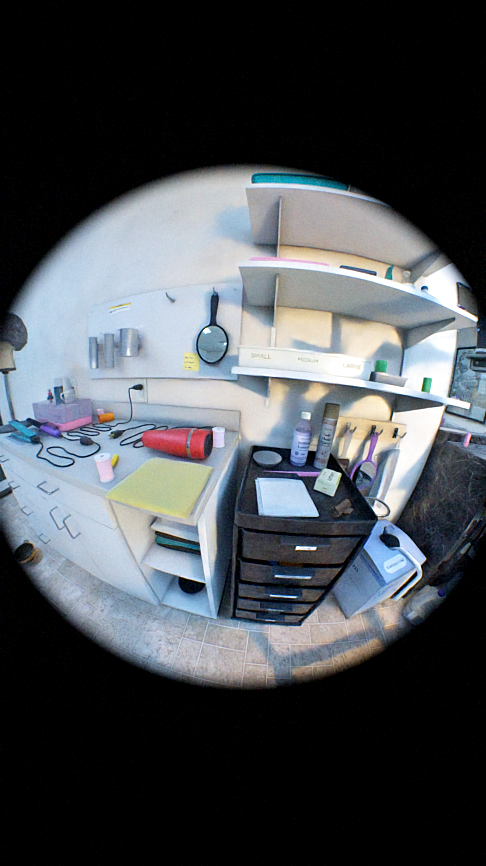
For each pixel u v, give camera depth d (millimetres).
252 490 471
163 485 329
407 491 730
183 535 527
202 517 337
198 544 525
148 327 654
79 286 631
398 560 513
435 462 606
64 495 392
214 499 414
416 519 649
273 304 560
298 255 511
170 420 765
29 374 858
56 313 692
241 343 647
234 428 735
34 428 550
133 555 450
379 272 476
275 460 644
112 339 639
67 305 671
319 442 596
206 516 352
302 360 399
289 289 435
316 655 424
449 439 568
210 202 460
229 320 612
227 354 652
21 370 864
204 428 751
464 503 411
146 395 759
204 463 458
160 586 580
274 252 519
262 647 480
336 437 704
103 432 607
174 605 570
